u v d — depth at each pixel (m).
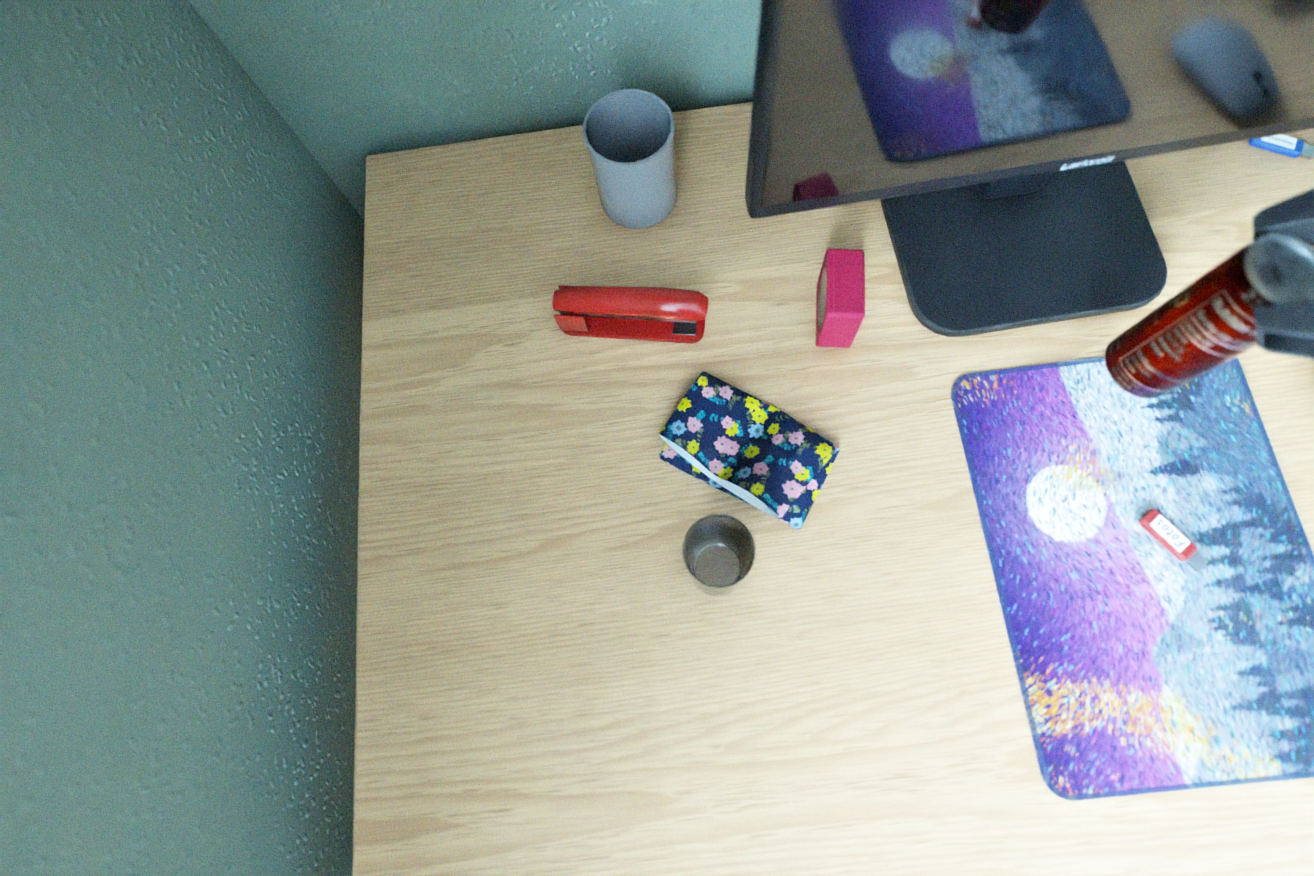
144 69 0.531
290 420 0.673
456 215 0.722
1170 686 0.549
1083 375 0.626
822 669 0.573
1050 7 0.399
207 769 0.508
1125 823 0.527
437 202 0.728
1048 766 0.539
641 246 0.696
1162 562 0.576
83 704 0.415
